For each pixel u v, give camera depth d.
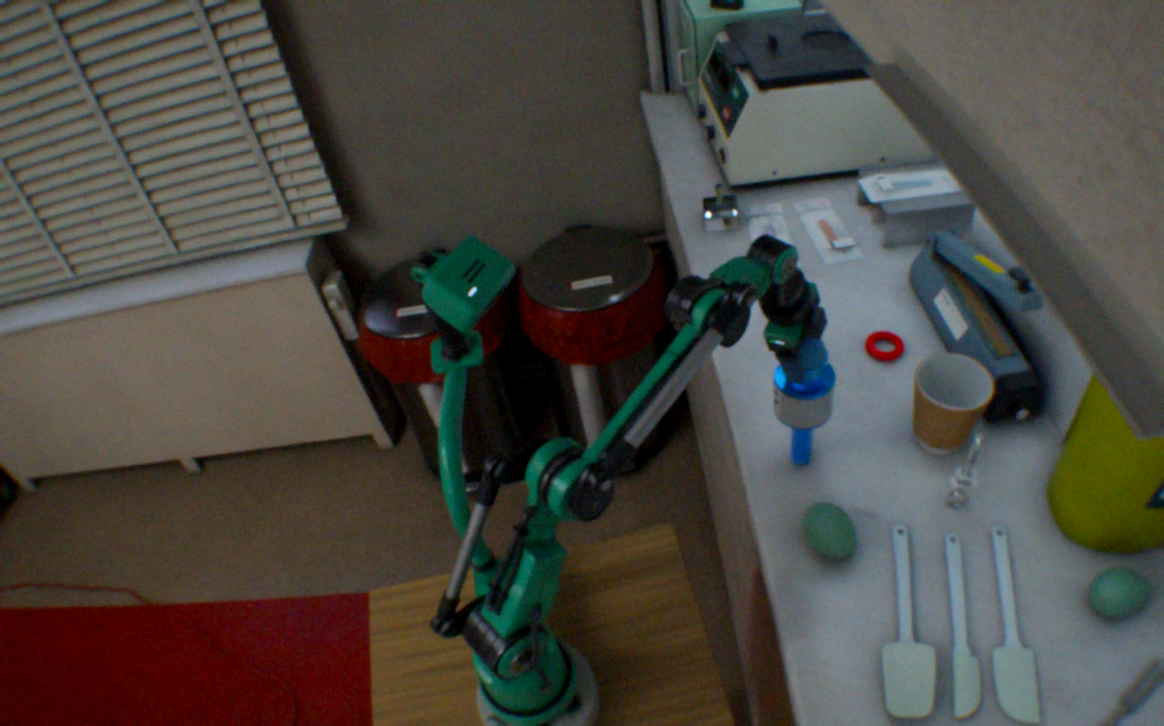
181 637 2.093
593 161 2.029
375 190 2.052
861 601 0.865
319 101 1.854
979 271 1.013
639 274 1.918
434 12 1.716
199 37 1.631
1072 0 0.209
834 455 1.020
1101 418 0.749
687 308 0.691
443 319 0.892
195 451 2.480
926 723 0.747
